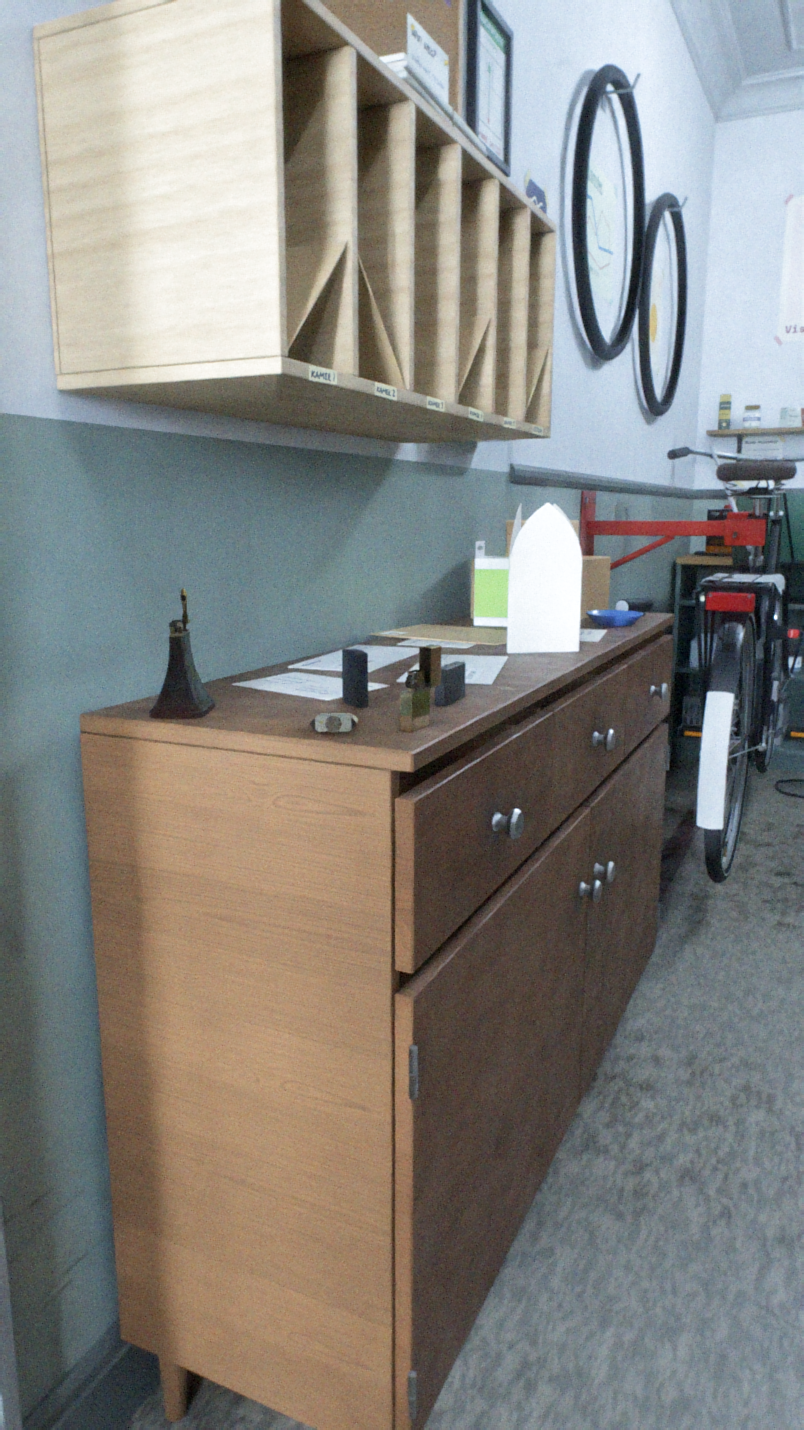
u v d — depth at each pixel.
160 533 1.060
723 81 3.788
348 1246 0.915
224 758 0.873
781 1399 1.144
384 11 1.386
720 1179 1.522
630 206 2.829
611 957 1.606
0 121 0.826
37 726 0.922
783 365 4.062
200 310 0.822
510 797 1.035
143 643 1.050
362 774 0.813
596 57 2.391
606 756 1.441
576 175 2.215
